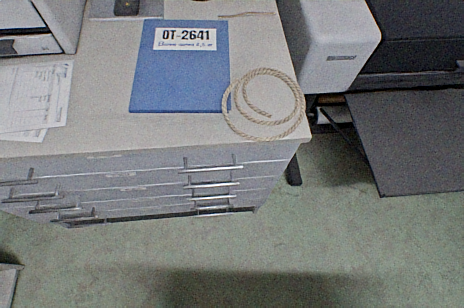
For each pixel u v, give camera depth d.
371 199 1.510
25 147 0.593
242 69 0.720
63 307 1.224
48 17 0.611
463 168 0.901
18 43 0.660
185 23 0.771
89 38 0.751
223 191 0.992
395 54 0.908
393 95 1.033
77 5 0.742
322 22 0.742
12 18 0.603
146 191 0.907
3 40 0.644
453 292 1.312
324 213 1.464
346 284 1.310
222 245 1.370
